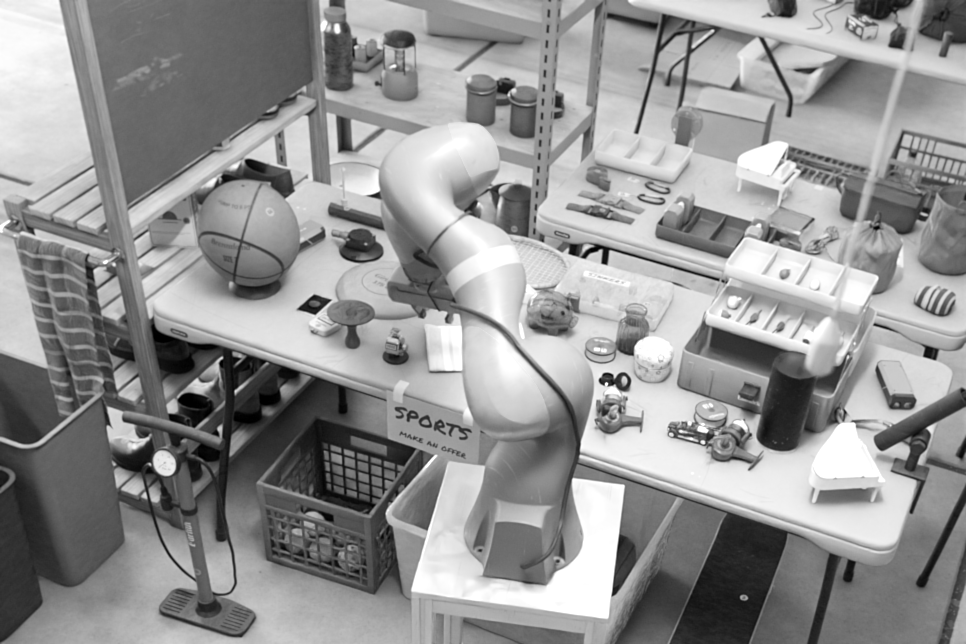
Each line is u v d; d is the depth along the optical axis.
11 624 3.055
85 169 2.930
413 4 3.225
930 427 2.765
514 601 2.286
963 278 3.249
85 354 2.938
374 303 2.877
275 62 3.074
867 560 2.500
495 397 2.058
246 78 2.984
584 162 3.527
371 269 2.974
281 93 3.144
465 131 2.081
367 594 3.280
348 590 3.284
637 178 3.486
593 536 2.431
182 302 2.856
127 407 3.134
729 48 6.083
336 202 3.243
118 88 2.578
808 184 3.552
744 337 2.850
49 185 2.861
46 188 2.850
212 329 2.795
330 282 2.970
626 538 3.396
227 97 2.938
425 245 2.107
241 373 3.489
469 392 2.090
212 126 2.922
